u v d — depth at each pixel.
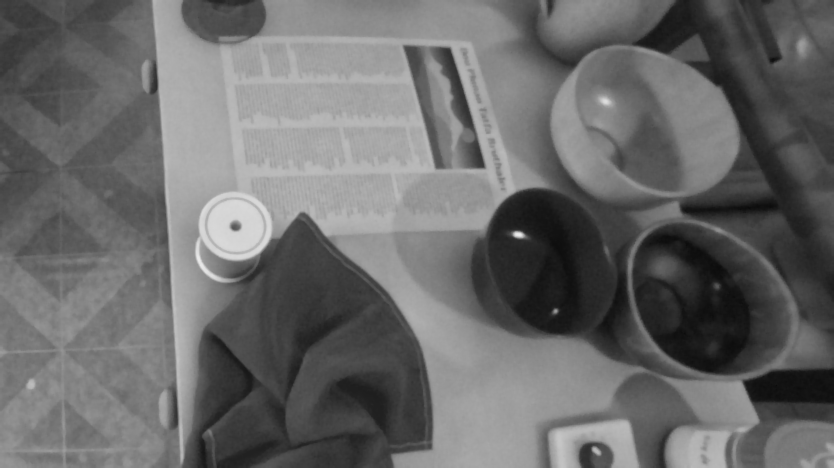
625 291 0.399
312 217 0.491
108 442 1.281
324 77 0.528
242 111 0.521
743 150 1.399
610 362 0.442
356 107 0.518
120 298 1.368
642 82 0.464
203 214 0.430
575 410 0.434
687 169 0.442
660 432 0.423
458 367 0.451
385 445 0.412
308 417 0.411
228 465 0.435
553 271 0.450
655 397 0.431
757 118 0.542
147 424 1.288
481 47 0.534
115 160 1.463
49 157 1.474
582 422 0.430
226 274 0.464
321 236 0.472
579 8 0.459
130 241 1.404
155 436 1.280
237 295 0.461
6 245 1.416
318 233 0.470
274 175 0.503
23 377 1.328
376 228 0.486
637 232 0.473
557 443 0.412
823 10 1.510
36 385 1.322
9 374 1.331
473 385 0.446
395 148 0.506
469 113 0.513
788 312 0.387
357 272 0.475
